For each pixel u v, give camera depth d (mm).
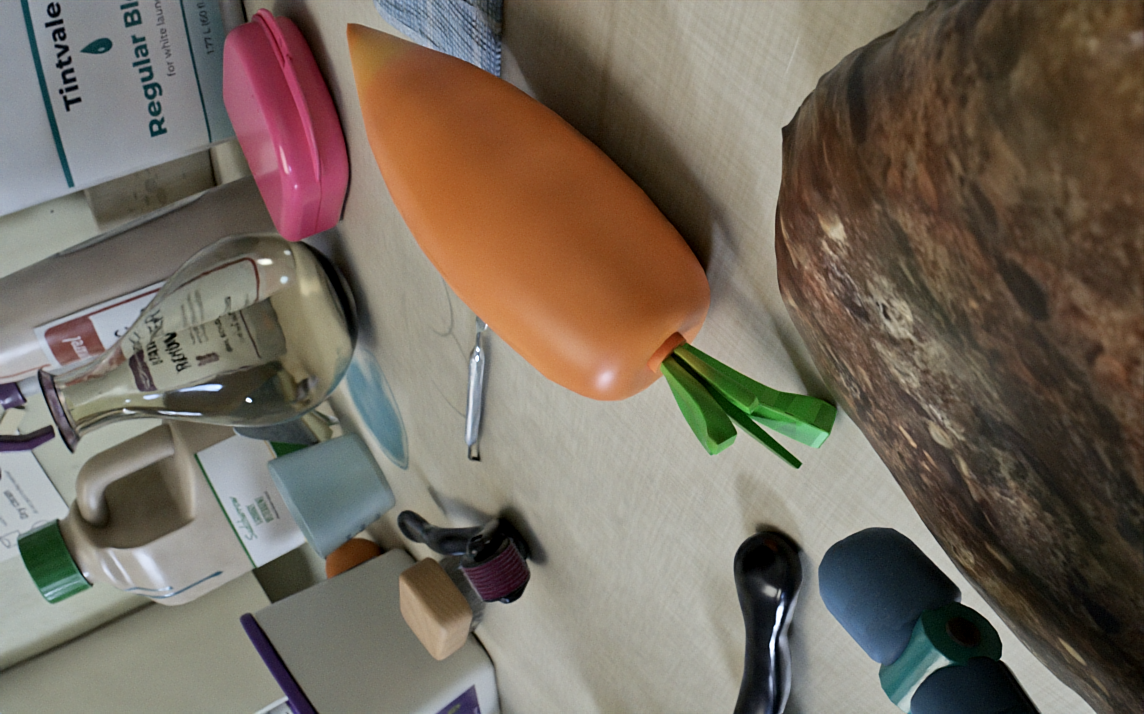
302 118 273
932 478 102
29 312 278
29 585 480
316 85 284
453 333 269
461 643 375
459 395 285
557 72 185
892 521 155
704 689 237
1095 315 51
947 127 59
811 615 183
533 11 186
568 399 226
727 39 150
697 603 217
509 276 143
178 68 324
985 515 91
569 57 181
